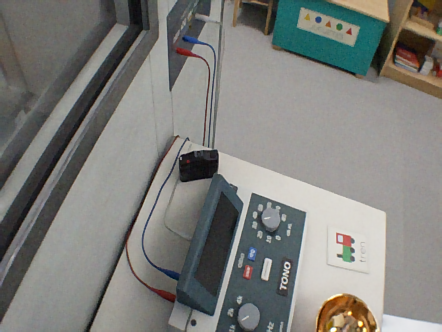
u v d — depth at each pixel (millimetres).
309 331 682
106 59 569
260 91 2133
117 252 760
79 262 583
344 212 838
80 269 592
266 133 1955
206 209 684
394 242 1638
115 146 628
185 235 742
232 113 2018
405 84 2299
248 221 749
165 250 757
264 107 2062
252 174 880
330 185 1797
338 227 811
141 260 741
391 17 2264
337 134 1991
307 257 770
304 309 706
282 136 1952
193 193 839
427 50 2350
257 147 1897
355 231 808
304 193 860
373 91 2224
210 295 640
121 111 618
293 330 682
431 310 1455
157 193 832
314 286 734
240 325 623
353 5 1970
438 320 1430
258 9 2626
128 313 678
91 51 587
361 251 781
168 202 821
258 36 2435
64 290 547
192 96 1096
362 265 762
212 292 643
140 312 681
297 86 2183
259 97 2104
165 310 688
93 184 575
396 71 2244
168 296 670
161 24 700
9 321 408
